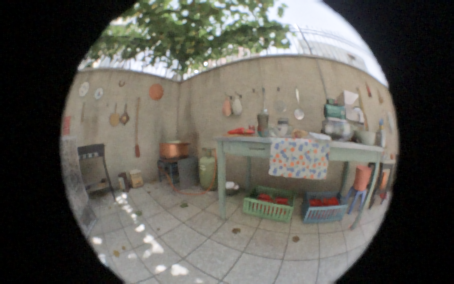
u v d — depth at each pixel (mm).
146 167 1647
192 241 645
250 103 1472
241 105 1420
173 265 361
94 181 658
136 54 1052
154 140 1791
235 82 1539
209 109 1804
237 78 1515
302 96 1123
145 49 1233
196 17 1024
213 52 1664
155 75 1531
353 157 409
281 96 1260
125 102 1164
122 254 200
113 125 1015
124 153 1257
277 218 880
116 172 1098
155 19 598
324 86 919
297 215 890
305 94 1098
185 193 1418
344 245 218
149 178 1692
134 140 1425
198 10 745
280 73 1209
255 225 863
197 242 643
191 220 910
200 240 670
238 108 1377
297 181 1256
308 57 940
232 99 1593
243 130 848
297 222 786
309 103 1091
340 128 457
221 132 1734
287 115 1258
